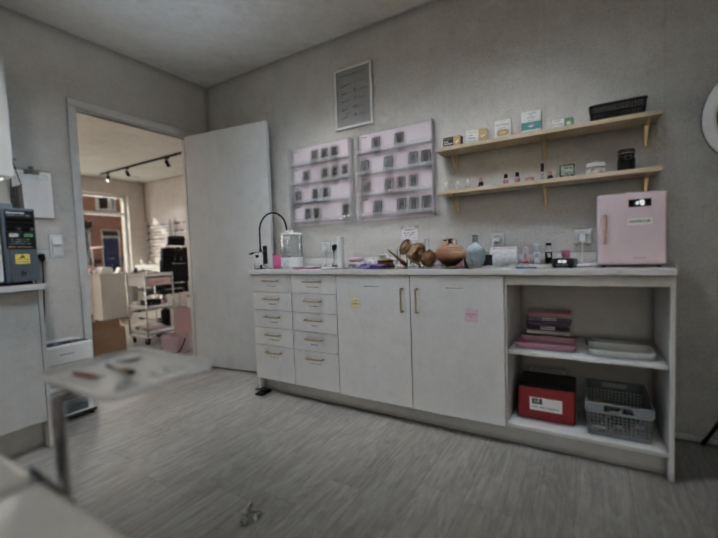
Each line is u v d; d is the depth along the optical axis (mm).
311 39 2849
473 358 1981
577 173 2105
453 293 2013
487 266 2137
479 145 2212
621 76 1976
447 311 2037
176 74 3322
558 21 2105
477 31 2328
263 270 2705
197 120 3547
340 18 2604
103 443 2110
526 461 1789
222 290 3354
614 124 1903
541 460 1793
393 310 2204
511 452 1871
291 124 3122
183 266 5192
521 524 1389
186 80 3442
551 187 2175
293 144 3124
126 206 7921
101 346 3936
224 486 1680
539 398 1938
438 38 2454
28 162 2473
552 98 2144
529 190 2235
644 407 1881
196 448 2019
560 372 2148
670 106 1883
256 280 2763
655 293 1905
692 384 1908
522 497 1536
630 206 1660
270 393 2770
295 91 3079
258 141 3104
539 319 2158
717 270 1832
